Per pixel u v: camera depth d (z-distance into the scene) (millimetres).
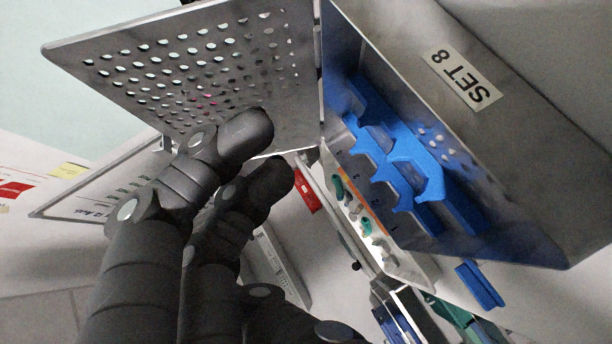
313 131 278
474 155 90
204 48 146
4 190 778
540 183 84
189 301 92
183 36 664
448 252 165
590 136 87
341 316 1804
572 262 79
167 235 89
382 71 178
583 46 75
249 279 1842
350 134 311
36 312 1399
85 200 994
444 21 105
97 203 1048
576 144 86
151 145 931
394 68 104
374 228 503
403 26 108
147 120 209
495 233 148
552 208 82
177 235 93
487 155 89
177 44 141
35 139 689
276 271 1687
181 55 149
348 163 303
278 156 126
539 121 89
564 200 82
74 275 1521
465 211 165
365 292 1821
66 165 817
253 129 104
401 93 170
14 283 1250
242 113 107
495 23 94
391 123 188
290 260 1973
